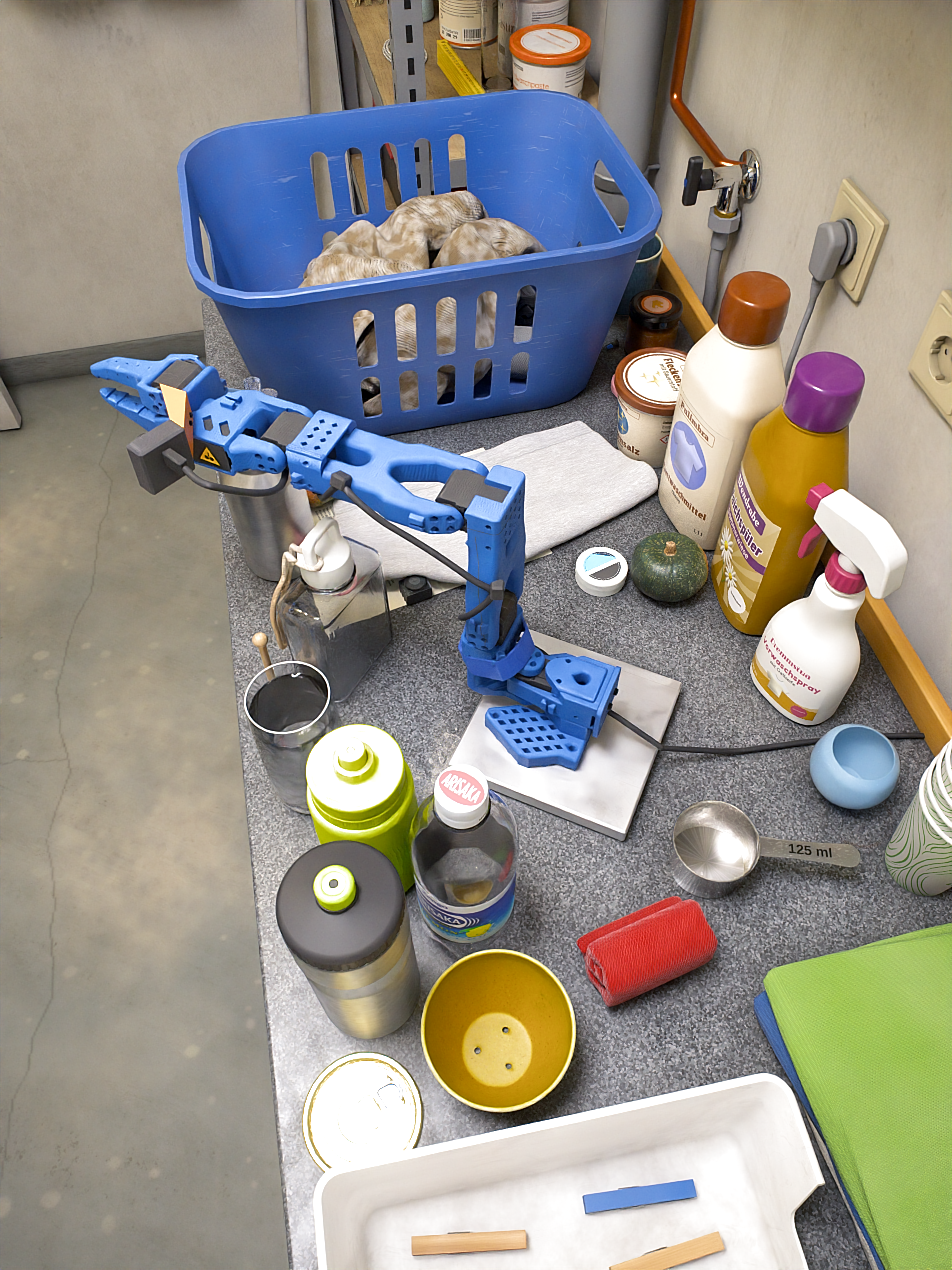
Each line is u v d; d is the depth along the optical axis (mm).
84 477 2271
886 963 656
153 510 2205
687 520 921
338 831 619
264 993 687
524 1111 640
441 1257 588
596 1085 649
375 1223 599
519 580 711
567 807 753
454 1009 654
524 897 729
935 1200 568
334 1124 634
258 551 878
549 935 711
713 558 903
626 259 903
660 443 971
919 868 693
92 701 1894
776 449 733
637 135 1202
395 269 989
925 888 712
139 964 1584
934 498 829
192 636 1989
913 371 813
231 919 1630
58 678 1927
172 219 2227
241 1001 1548
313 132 1028
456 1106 642
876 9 779
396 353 929
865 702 831
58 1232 1356
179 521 2184
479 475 631
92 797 1768
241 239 1071
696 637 874
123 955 1593
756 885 733
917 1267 548
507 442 1013
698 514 902
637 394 938
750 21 978
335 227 1105
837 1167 590
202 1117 1446
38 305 2320
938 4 708
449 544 925
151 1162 1409
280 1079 652
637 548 891
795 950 703
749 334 756
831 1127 598
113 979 1570
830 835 757
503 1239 582
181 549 2133
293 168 1049
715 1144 624
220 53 1968
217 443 641
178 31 1918
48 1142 1425
